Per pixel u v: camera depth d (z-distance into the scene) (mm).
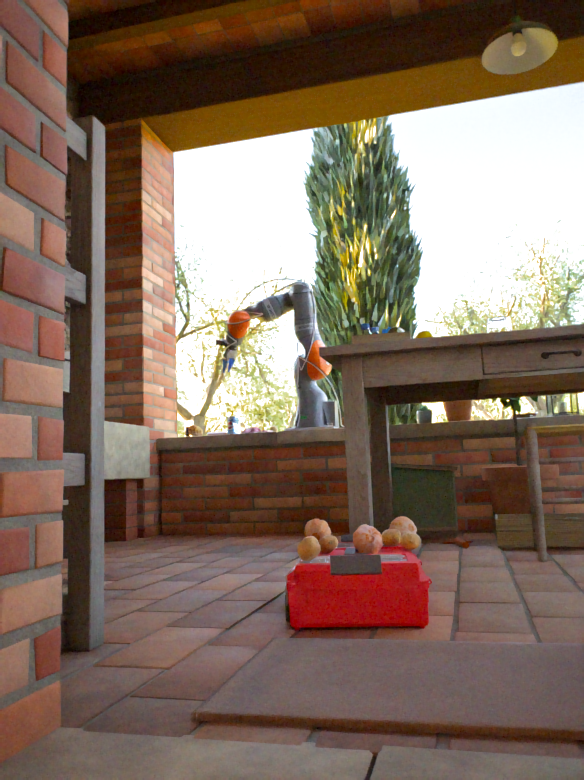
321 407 3665
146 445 3580
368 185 8117
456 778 651
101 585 1254
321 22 3605
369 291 7761
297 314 3720
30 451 816
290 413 26877
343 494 3513
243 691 916
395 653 1087
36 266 852
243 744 756
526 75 3635
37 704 793
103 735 799
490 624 1295
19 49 857
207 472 3721
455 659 1044
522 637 1184
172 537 3542
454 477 3252
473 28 3469
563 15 3356
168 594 1771
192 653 1174
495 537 2925
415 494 3004
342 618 1295
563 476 3246
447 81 3663
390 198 7983
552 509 2978
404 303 7700
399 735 764
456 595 1624
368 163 8080
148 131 4012
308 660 1069
